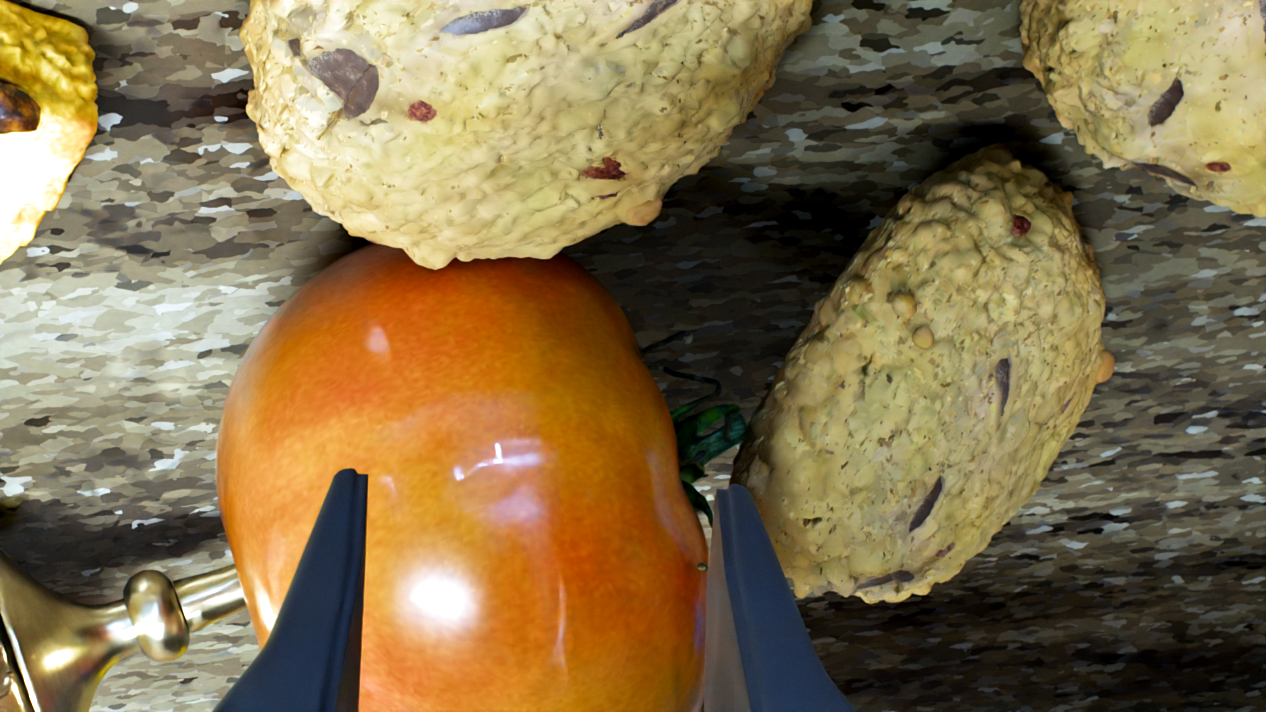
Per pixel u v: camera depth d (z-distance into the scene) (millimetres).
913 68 427
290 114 381
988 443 431
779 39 379
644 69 372
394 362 399
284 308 424
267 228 437
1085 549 562
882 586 450
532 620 392
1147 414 522
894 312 418
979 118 440
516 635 393
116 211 428
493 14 363
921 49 424
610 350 404
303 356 408
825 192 450
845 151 442
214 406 475
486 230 394
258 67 389
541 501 391
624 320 418
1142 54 393
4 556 483
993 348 423
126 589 486
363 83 371
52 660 474
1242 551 572
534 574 391
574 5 363
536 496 391
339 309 410
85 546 506
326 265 447
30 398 466
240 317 455
